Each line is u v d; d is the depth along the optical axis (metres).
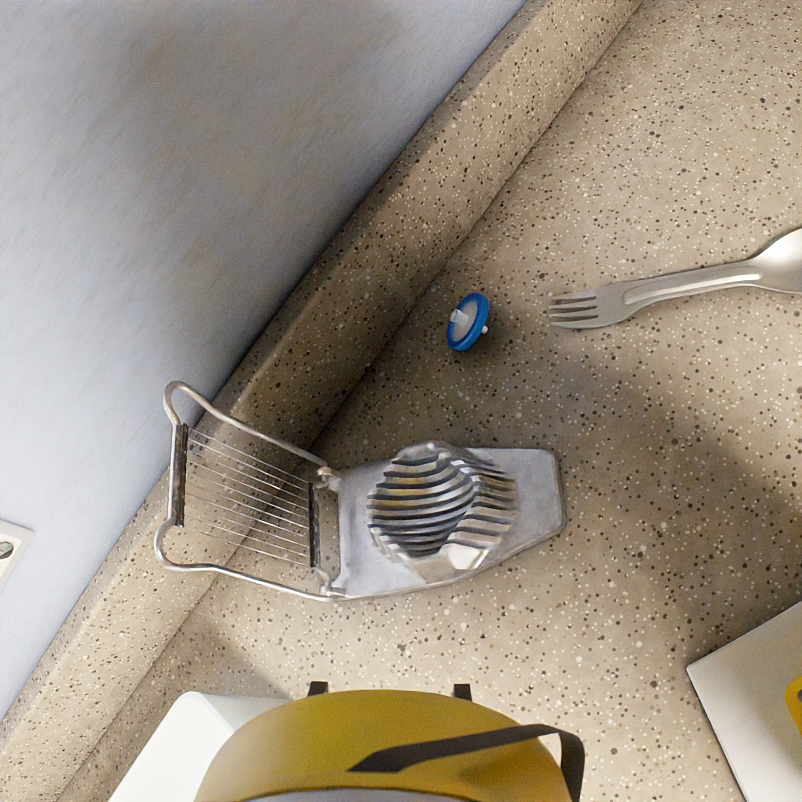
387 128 0.378
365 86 0.355
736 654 0.273
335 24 0.324
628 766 0.283
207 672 0.405
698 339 0.343
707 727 0.273
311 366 0.396
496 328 0.401
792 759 0.244
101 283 0.311
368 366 0.428
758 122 0.367
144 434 0.367
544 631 0.327
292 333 0.376
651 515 0.323
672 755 0.275
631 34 0.434
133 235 0.311
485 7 0.379
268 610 0.402
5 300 0.282
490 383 0.390
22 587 0.353
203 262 0.343
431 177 0.389
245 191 0.339
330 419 0.428
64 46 0.246
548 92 0.418
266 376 0.378
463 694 0.165
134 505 0.383
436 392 0.404
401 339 0.429
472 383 0.395
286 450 0.414
